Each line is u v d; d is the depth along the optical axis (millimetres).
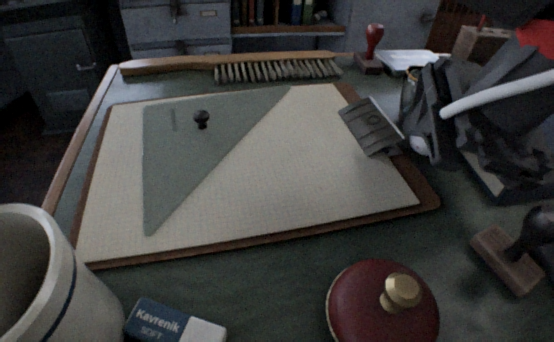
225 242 220
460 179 283
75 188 254
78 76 1458
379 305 165
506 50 169
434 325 161
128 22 1352
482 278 207
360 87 406
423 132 257
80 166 274
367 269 185
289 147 299
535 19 137
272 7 1624
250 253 218
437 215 250
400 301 147
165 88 384
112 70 421
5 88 1637
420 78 253
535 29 140
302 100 364
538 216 171
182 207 240
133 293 190
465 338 175
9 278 148
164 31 1421
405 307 148
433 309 167
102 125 317
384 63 453
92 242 211
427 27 1670
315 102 362
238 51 2050
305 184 264
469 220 247
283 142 304
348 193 258
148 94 372
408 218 247
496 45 442
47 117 1577
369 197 256
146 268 204
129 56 1927
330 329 172
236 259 214
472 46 438
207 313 185
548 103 159
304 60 440
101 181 255
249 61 424
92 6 1394
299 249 222
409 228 239
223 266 209
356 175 275
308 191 258
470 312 188
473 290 200
